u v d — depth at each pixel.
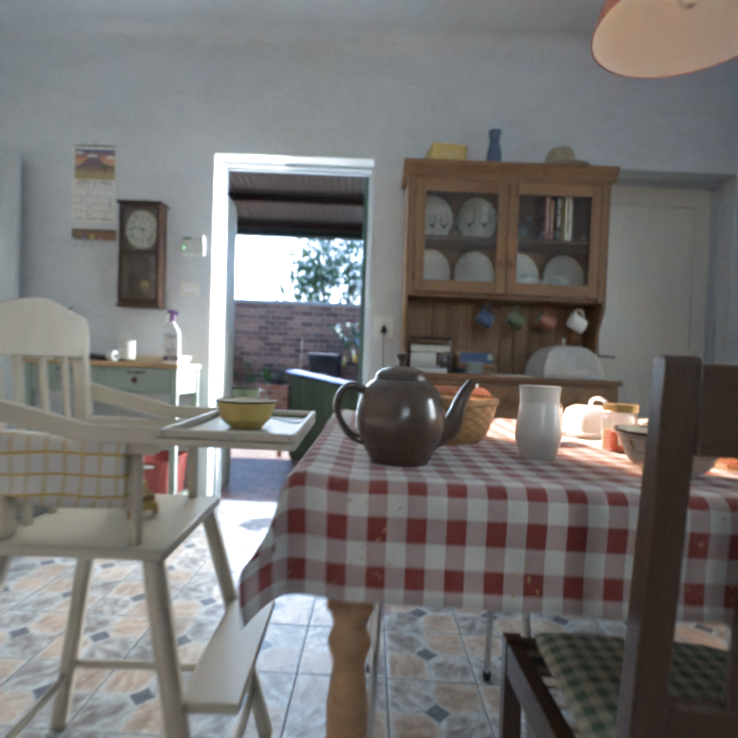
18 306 0.968
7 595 2.053
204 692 0.916
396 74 3.246
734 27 1.114
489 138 3.097
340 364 8.802
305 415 1.277
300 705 1.478
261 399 1.094
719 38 1.141
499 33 3.154
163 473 2.935
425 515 0.610
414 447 0.723
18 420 0.859
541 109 3.238
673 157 3.234
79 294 3.319
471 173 2.964
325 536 0.619
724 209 3.339
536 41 3.189
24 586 2.138
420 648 1.807
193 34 3.239
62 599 2.041
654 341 3.468
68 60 3.276
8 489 0.885
